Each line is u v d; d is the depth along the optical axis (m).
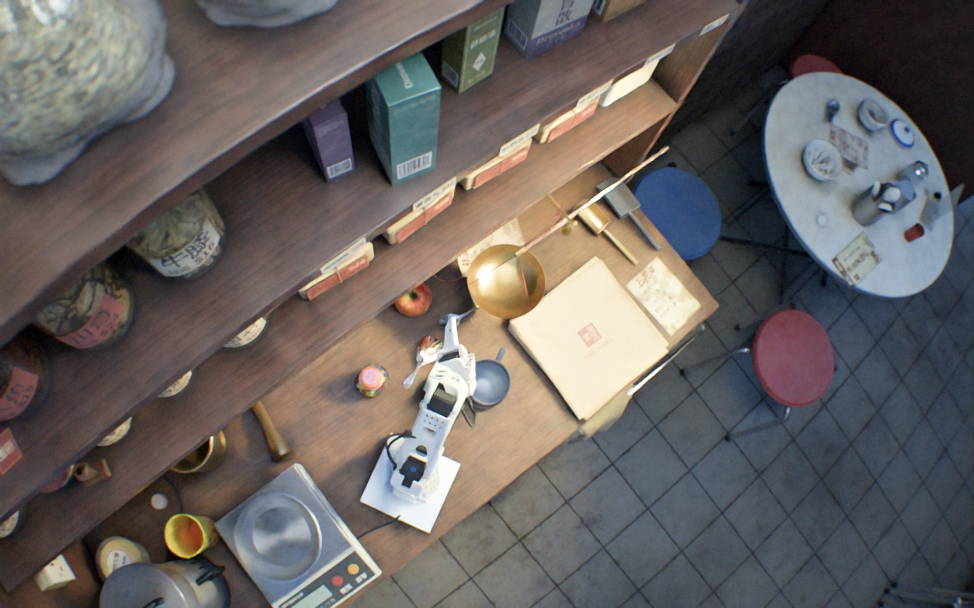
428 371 1.310
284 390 1.266
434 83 0.551
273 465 1.225
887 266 1.655
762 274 2.416
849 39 2.292
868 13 2.124
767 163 1.686
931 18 1.881
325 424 1.259
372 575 1.167
